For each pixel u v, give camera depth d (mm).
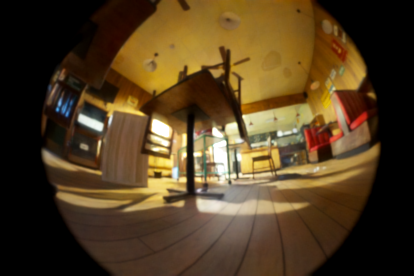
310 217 154
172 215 356
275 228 190
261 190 772
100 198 272
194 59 2469
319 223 100
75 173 382
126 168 922
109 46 223
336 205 105
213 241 186
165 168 3053
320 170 804
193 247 156
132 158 998
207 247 159
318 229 82
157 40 1698
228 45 2061
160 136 1156
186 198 691
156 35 1553
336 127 1331
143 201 476
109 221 146
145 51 1899
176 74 2921
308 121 3524
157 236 179
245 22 1371
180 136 5060
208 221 319
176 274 57
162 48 1966
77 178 312
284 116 5090
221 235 215
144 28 1245
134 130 1095
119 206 294
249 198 597
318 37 789
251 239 172
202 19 1358
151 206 424
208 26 1547
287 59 2130
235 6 988
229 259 109
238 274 60
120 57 1738
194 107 871
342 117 693
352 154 477
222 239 193
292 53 1862
